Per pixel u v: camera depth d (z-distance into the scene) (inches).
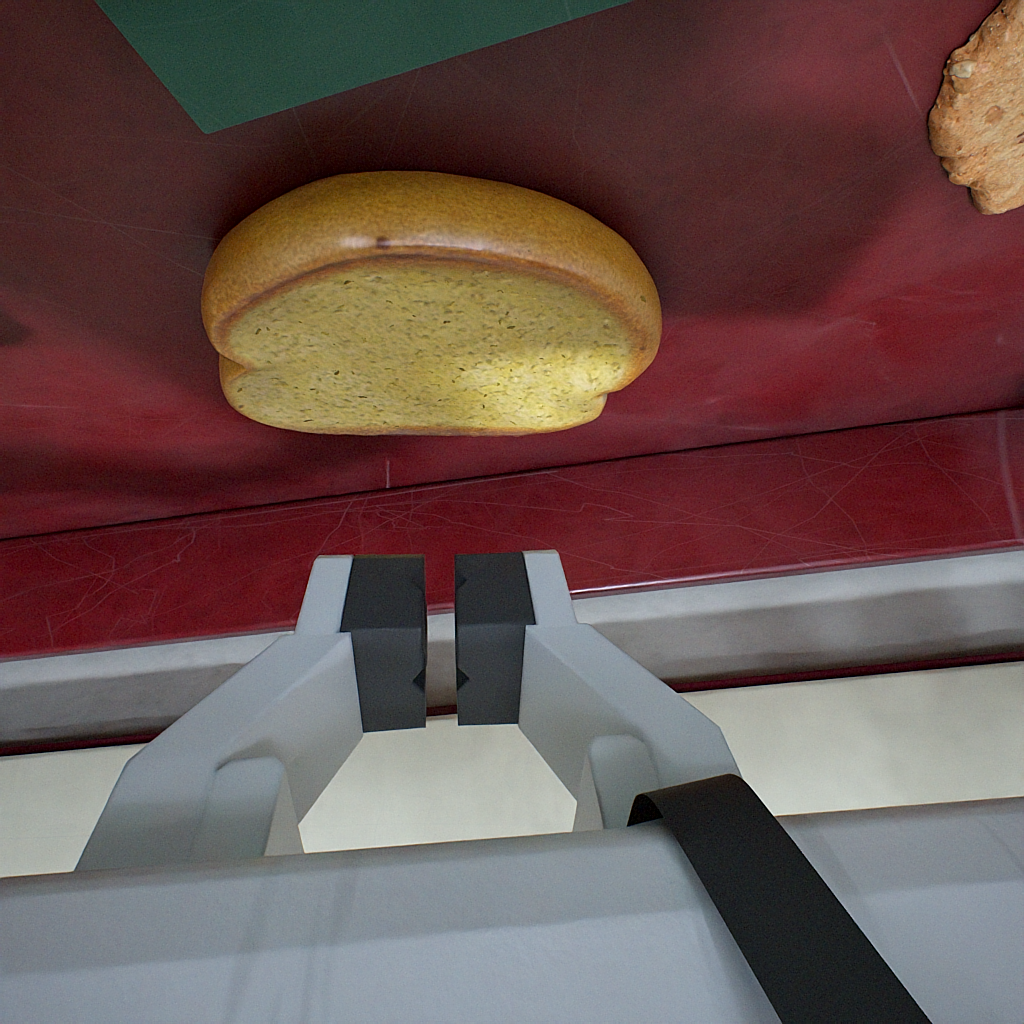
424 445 10.09
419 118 4.72
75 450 9.24
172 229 5.51
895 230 6.30
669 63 4.48
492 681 3.12
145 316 6.57
